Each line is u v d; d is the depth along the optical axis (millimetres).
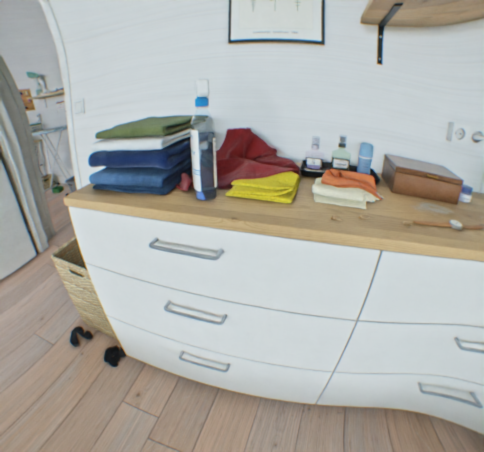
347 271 512
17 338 1023
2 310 1175
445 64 626
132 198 615
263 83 833
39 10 2271
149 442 701
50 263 1640
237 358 743
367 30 649
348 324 575
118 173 632
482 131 644
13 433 719
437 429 727
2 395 811
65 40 900
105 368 970
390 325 548
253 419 823
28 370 889
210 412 847
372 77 723
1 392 821
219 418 823
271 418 825
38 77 2560
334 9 645
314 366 679
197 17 758
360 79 739
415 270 469
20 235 1519
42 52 2490
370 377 657
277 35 717
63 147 3081
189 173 763
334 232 478
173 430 753
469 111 662
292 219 522
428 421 746
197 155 550
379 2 486
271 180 660
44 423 733
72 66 952
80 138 1125
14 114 1446
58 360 949
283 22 689
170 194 635
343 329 586
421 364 588
